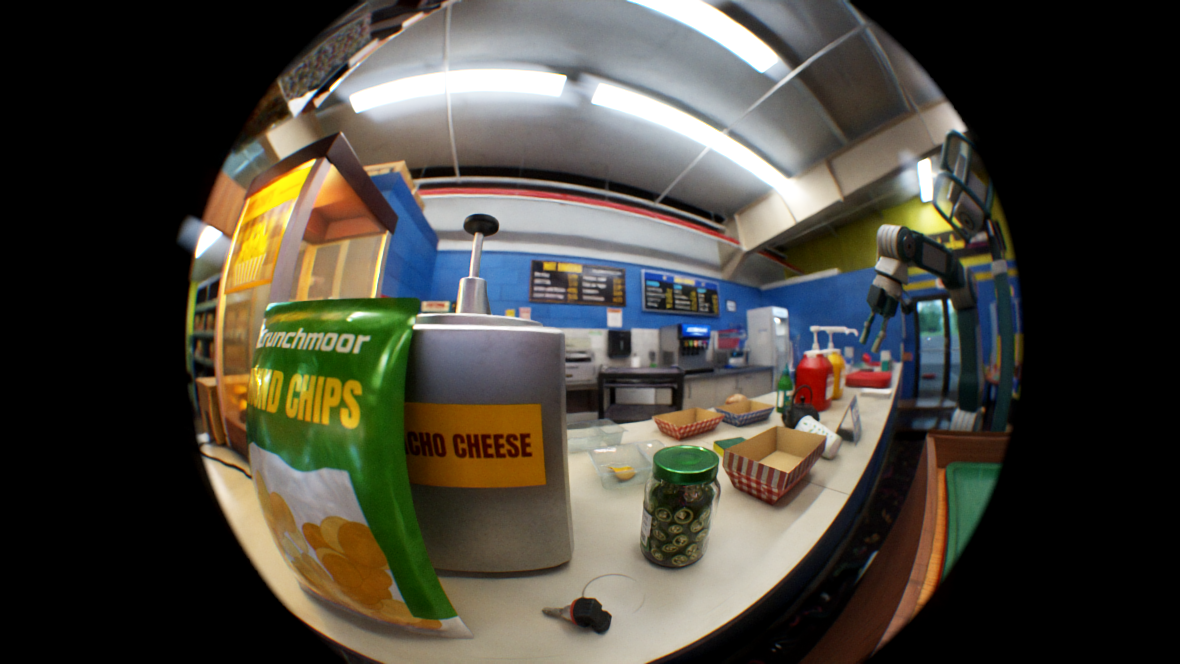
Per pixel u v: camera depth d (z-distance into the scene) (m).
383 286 1.328
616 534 0.249
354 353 0.101
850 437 0.373
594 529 0.260
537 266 2.905
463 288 0.242
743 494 0.303
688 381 2.876
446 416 0.157
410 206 1.516
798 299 3.575
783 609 0.261
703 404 2.955
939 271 0.128
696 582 0.150
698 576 0.158
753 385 3.350
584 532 0.253
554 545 0.179
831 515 0.173
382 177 1.083
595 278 3.163
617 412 2.103
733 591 0.123
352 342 0.102
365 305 0.127
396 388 0.120
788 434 0.378
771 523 0.213
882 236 0.204
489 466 0.165
